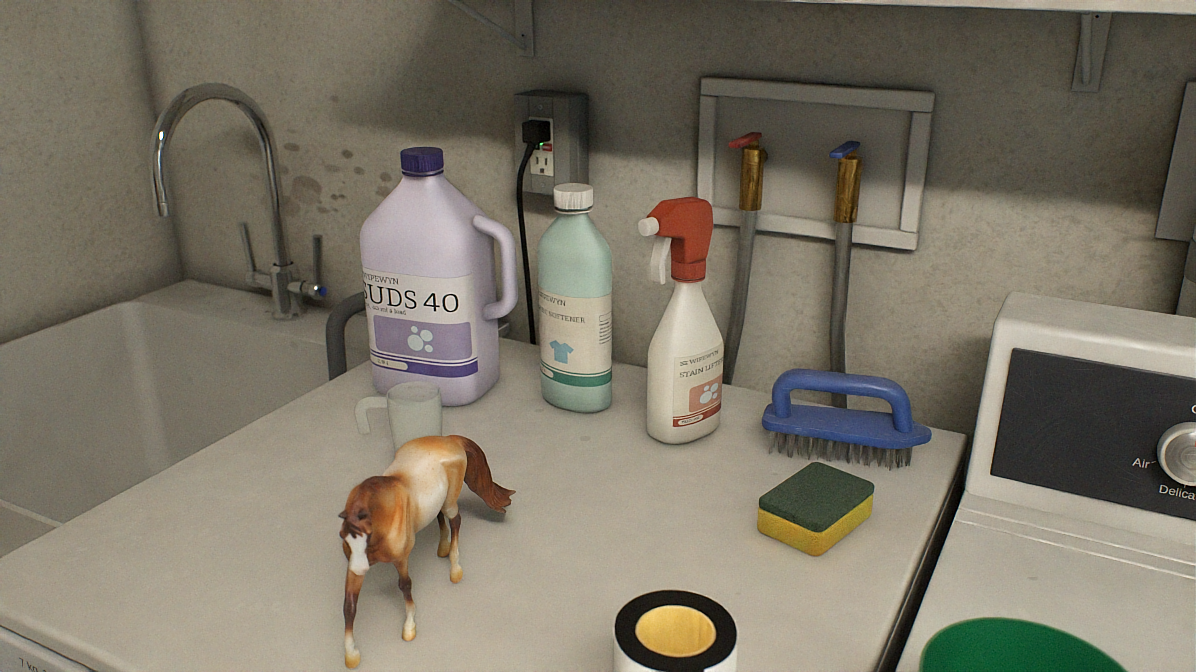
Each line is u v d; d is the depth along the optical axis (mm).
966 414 1151
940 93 1049
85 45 1493
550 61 1250
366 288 1092
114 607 786
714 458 1003
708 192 1195
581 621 769
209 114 1558
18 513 1027
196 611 781
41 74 1441
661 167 1227
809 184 1143
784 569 830
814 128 1119
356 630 759
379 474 975
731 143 1076
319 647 742
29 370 1470
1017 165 1037
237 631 759
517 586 810
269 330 1484
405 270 1059
